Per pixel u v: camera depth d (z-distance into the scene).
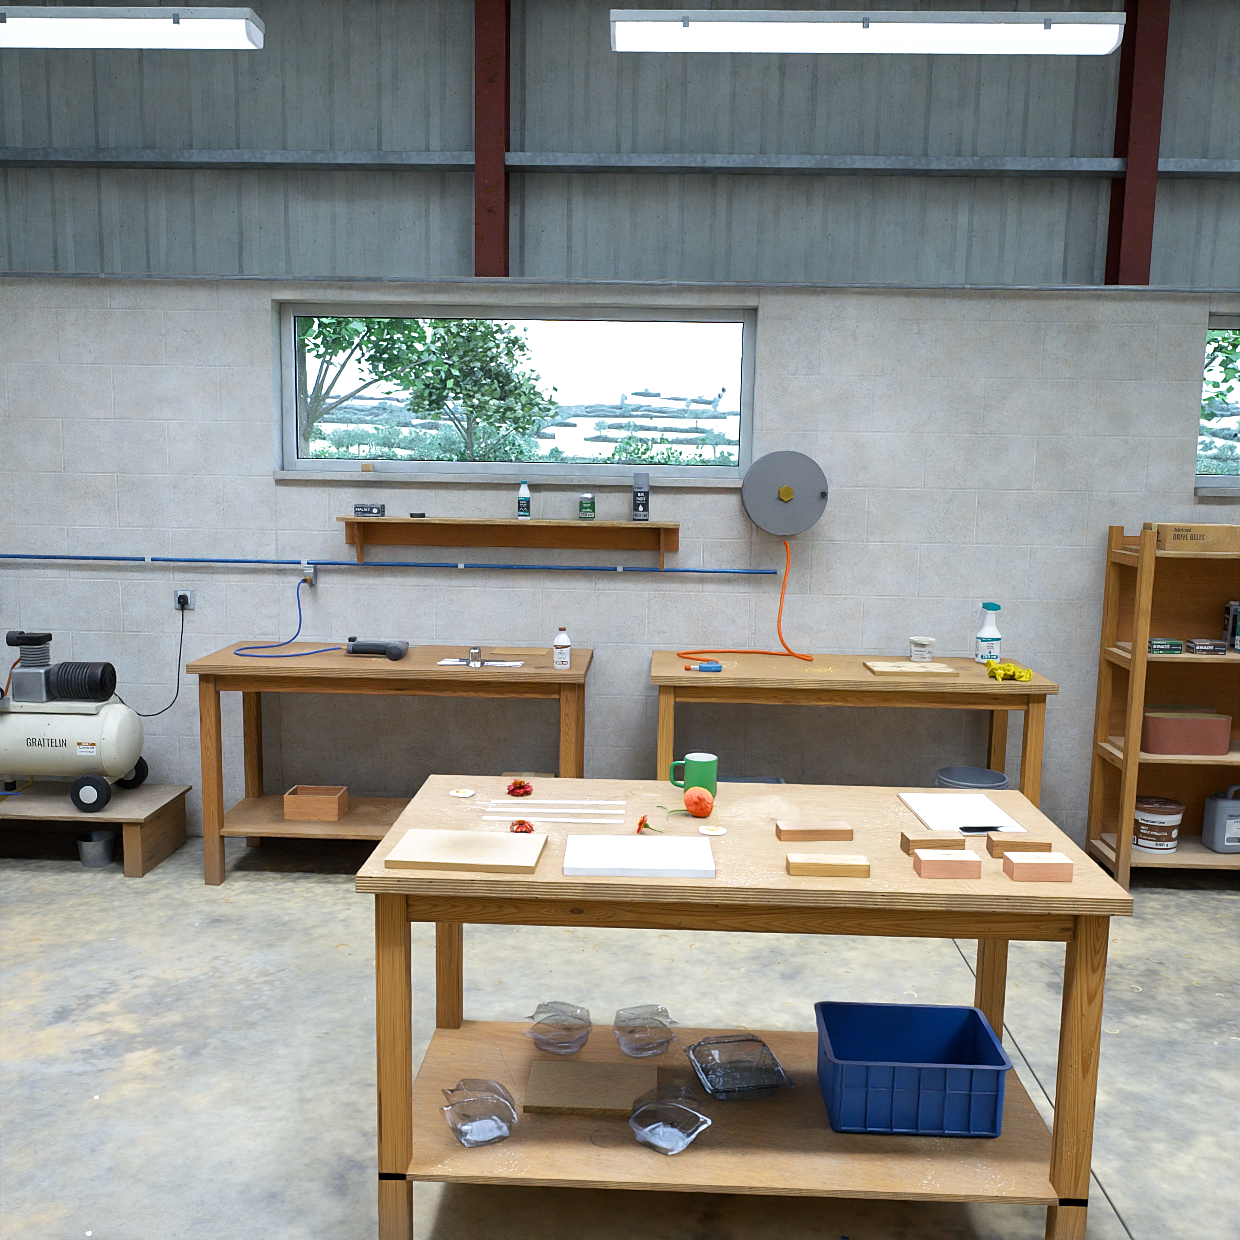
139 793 4.964
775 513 4.747
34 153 4.873
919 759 5.037
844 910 2.332
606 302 4.824
